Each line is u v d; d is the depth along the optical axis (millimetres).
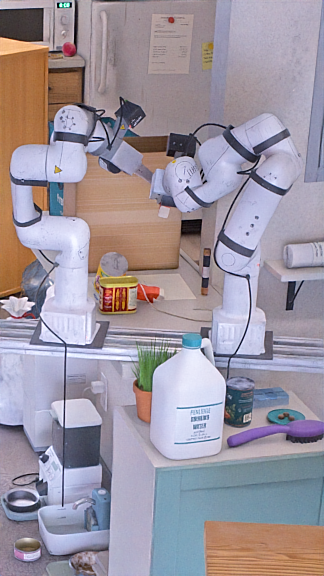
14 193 3059
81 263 3169
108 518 4238
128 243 3765
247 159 2989
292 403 3250
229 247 2986
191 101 6783
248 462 2974
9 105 5902
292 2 3383
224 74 3447
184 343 2911
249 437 3024
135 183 3686
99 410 4623
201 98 6787
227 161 3006
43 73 5976
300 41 3435
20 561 4198
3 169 6010
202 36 6641
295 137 3553
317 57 3460
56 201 4160
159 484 2950
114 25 6524
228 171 3010
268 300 3762
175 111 6790
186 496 2988
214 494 3002
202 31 6630
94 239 3743
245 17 3376
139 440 3066
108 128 3215
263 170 2895
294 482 3033
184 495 2986
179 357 2928
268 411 3208
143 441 3062
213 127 3564
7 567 4165
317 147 3576
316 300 3795
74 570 4066
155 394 2979
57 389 4705
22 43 5994
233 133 2988
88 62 6670
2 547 4273
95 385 4493
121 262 3541
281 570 2247
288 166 2901
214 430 2961
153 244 3779
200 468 2954
